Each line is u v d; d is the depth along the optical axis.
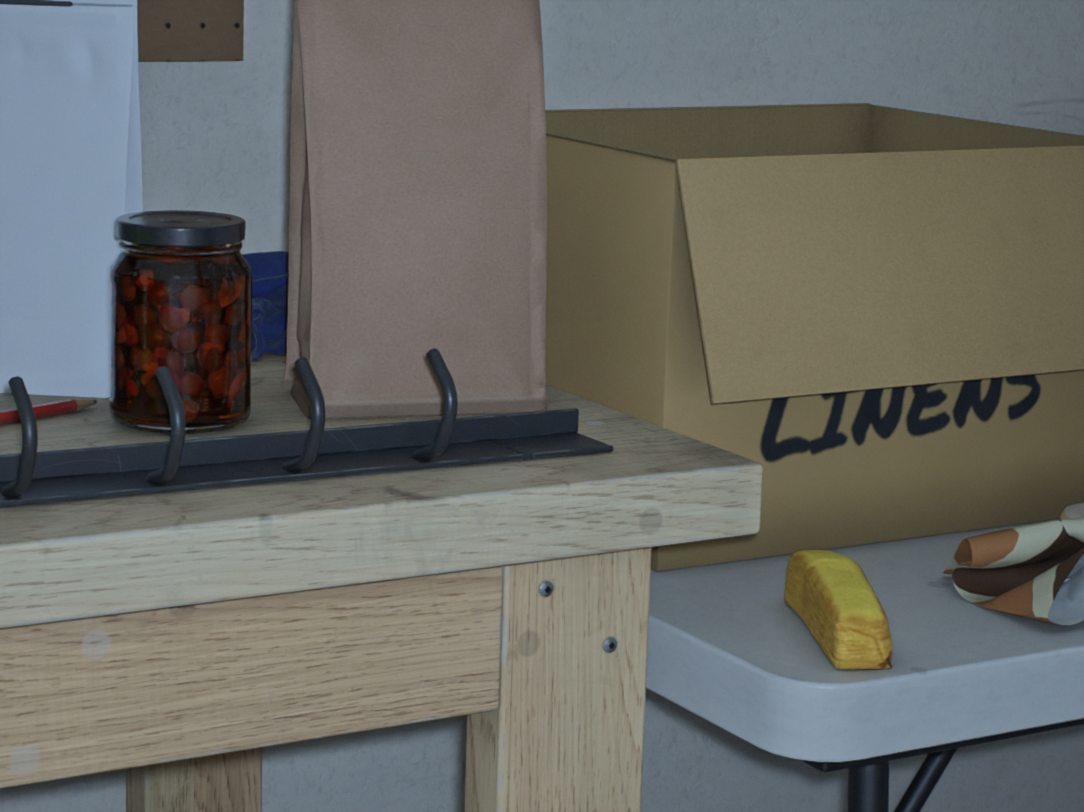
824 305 1.533
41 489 1.167
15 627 1.135
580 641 1.295
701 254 1.494
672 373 1.528
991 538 1.485
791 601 1.475
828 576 1.416
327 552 1.164
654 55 1.937
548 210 1.630
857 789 1.511
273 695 1.210
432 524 1.190
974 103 2.107
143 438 1.294
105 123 1.389
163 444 1.215
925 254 1.578
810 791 2.162
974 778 2.258
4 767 1.146
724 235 1.504
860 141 1.936
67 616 1.104
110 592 1.112
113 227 1.391
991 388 1.660
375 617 1.230
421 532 1.187
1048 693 1.420
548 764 1.300
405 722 1.251
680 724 2.076
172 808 1.747
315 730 1.225
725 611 1.473
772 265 1.518
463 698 1.265
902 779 2.214
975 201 1.604
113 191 1.390
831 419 1.597
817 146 1.916
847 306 1.542
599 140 1.816
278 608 1.202
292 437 1.247
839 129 1.924
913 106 2.075
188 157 1.758
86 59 1.392
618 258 1.561
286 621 1.205
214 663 1.190
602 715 1.312
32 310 1.394
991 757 2.263
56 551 1.095
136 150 1.421
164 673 1.178
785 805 2.151
